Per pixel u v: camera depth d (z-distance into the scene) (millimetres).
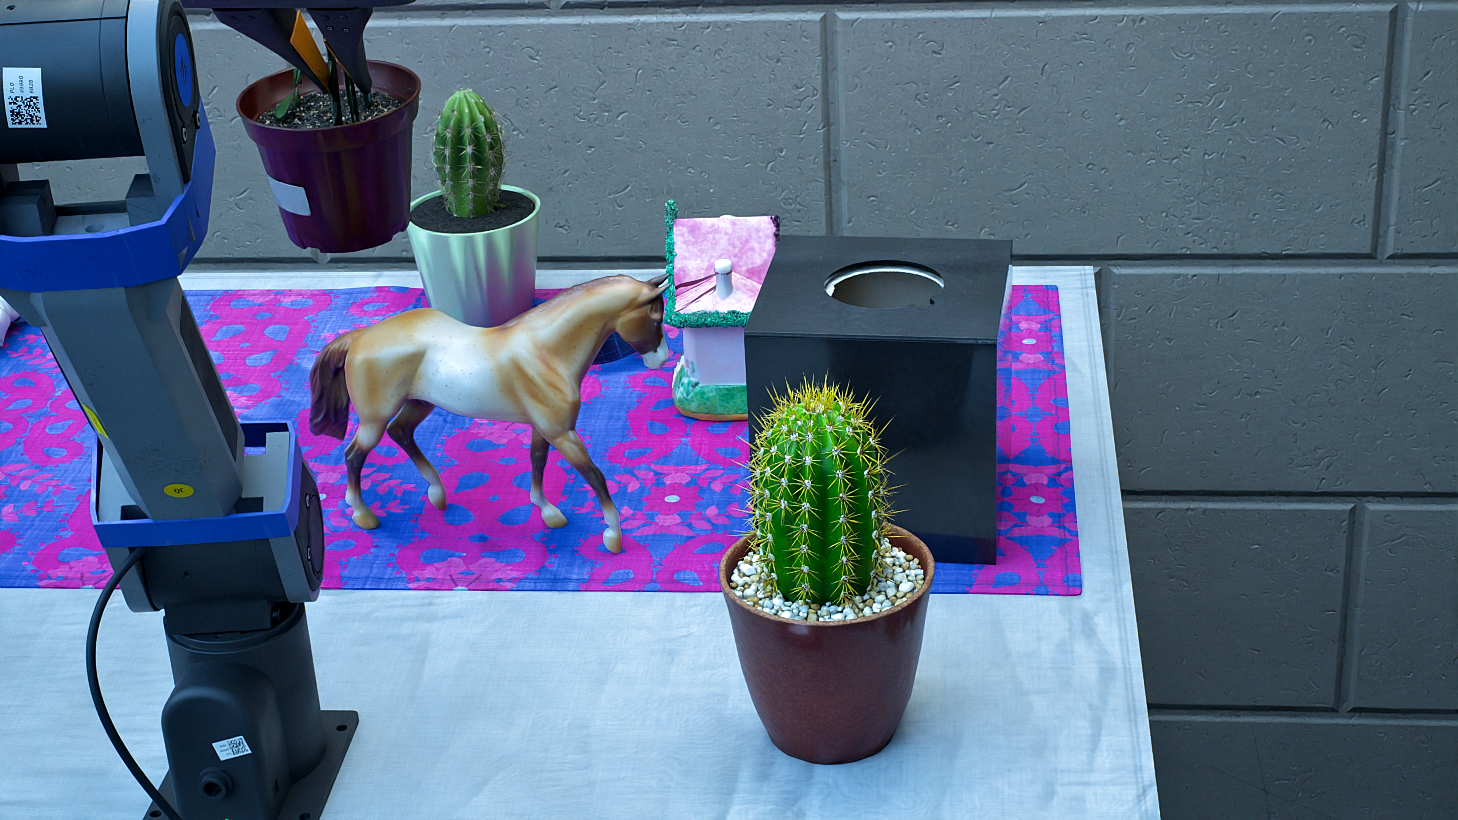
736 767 1079
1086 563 1228
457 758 1096
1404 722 1903
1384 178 1695
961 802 1046
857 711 1052
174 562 1016
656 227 1774
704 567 1241
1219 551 1850
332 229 1295
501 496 1324
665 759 1087
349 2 1165
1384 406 1778
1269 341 1763
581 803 1060
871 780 1065
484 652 1179
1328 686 1896
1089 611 1185
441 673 1163
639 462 1352
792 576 1046
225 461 954
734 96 1720
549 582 1235
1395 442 1790
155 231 814
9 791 1090
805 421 1022
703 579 1230
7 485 1366
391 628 1204
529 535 1282
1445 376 1761
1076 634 1166
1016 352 1460
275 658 1046
